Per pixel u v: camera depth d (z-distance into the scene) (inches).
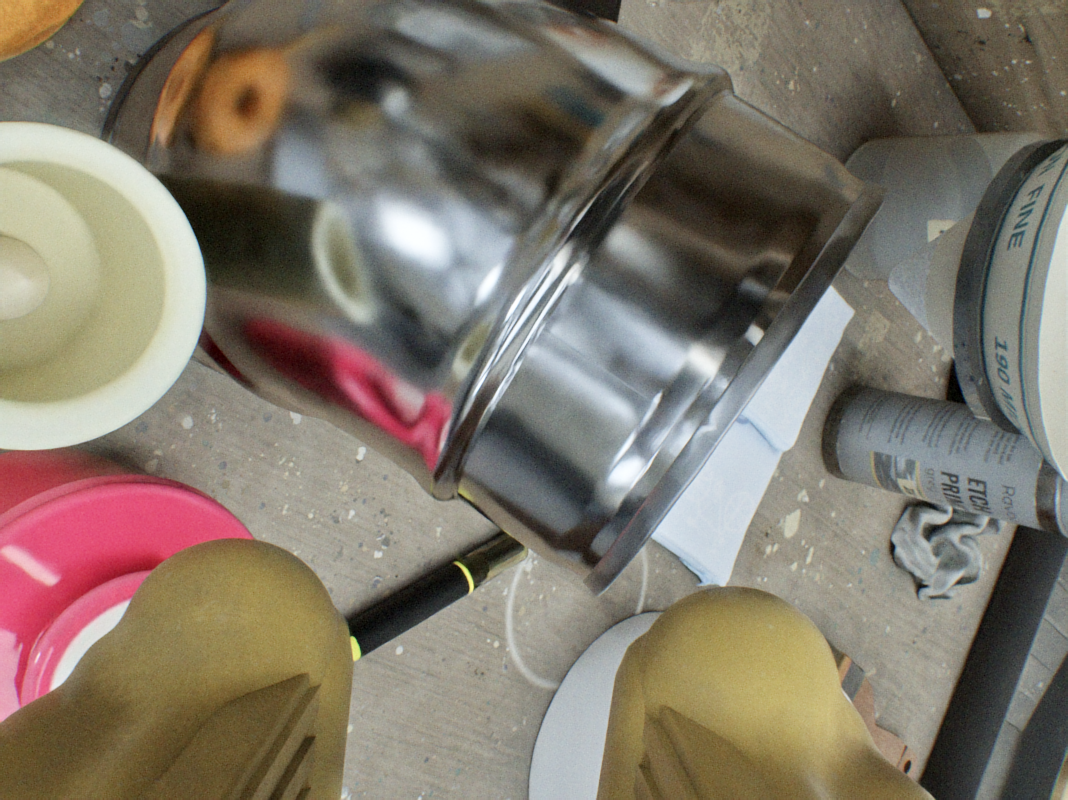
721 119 10.61
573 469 10.19
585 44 10.73
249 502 16.54
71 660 10.68
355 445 17.64
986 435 23.81
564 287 9.74
